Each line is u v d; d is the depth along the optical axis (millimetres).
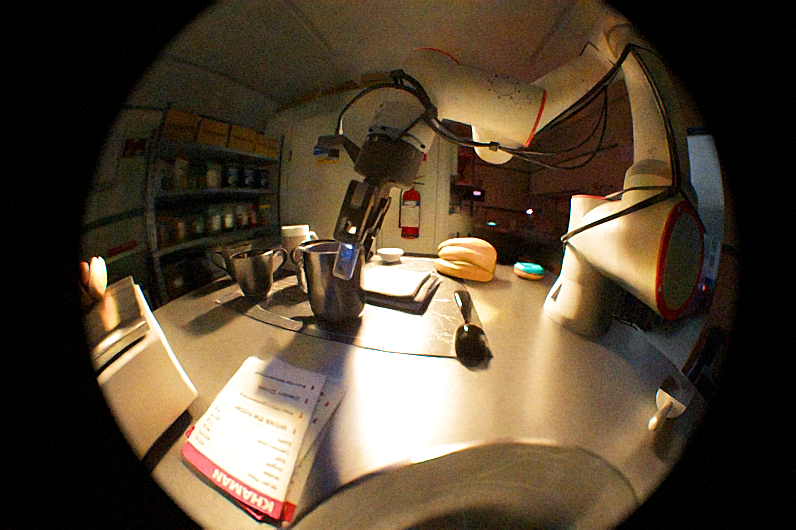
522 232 2755
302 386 131
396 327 246
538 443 50
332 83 1361
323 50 792
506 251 2999
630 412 57
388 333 232
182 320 157
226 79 570
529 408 116
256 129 1315
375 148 170
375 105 1304
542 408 112
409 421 117
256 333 193
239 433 64
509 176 3130
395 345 210
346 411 121
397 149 170
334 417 113
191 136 457
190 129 419
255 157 1156
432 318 272
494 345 210
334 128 1333
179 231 604
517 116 130
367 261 568
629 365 113
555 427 88
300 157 1437
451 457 56
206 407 69
